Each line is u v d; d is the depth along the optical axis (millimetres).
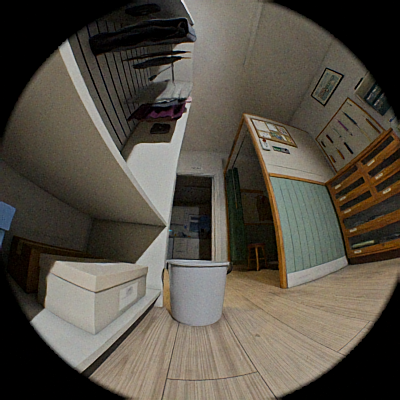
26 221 193
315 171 1163
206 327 306
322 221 871
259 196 2616
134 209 410
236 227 1991
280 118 2065
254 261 2063
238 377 97
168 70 968
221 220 2378
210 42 983
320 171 1181
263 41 856
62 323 84
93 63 301
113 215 500
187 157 3020
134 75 705
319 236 805
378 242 472
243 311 417
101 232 569
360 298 186
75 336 76
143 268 382
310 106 1418
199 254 4004
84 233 516
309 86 1279
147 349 168
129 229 597
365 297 171
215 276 393
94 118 112
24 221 185
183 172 2788
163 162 806
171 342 213
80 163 179
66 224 395
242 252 1760
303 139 1465
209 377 104
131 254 543
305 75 1135
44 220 276
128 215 483
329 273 654
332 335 118
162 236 600
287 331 214
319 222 864
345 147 962
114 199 336
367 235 673
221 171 2898
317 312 251
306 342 140
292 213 882
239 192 2242
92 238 547
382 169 438
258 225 2376
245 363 133
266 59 1105
